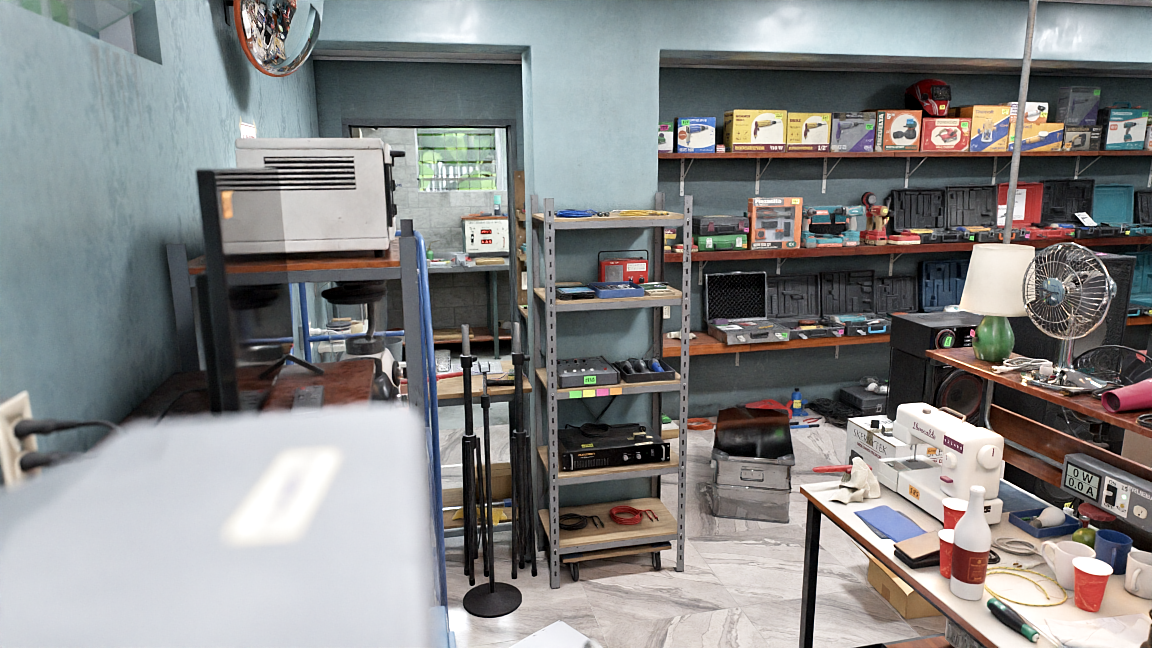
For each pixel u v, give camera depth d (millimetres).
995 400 3902
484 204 7397
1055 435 2284
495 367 3582
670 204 5014
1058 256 2055
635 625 2977
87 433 1115
